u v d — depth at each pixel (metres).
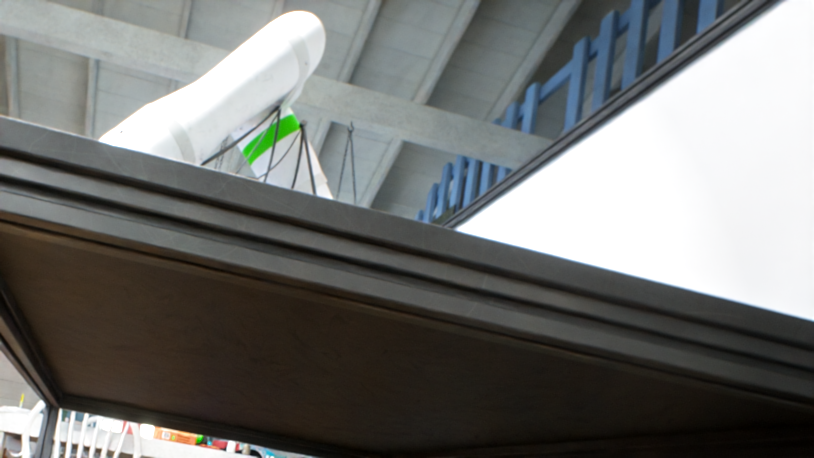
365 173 5.767
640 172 1.389
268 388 1.352
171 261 0.562
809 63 1.061
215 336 0.988
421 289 0.566
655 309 0.598
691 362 0.606
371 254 0.561
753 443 0.985
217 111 1.009
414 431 1.593
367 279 0.559
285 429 2.010
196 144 0.996
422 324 0.610
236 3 4.669
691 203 1.241
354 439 1.959
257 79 1.036
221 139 1.047
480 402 1.129
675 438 1.110
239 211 0.545
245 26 4.797
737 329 0.611
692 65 1.303
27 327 1.139
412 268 0.566
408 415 1.383
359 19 4.689
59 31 3.370
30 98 5.429
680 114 1.310
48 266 0.786
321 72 5.038
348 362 1.006
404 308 0.574
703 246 1.196
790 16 1.111
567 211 1.609
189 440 2.973
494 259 0.569
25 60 5.155
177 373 1.362
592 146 1.562
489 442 1.560
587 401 0.989
